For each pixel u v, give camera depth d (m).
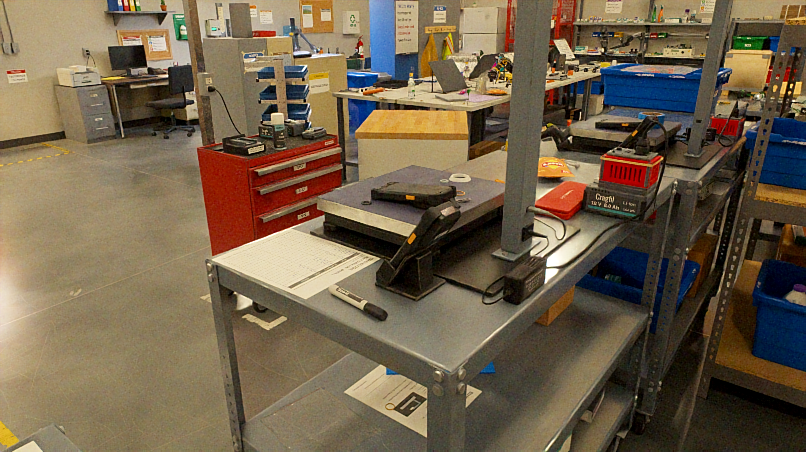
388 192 1.172
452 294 0.973
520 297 0.929
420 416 1.325
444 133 3.063
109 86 7.141
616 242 1.280
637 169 1.263
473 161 1.844
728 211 2.788
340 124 5.245
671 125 2.096
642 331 1.850
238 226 2.879
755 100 6.124
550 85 5.589
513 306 0.931
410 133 3.081
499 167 1.770
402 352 0.817
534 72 0.979
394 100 4.756
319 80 6.763
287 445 1.239
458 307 0.929
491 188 1.275
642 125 1.806
